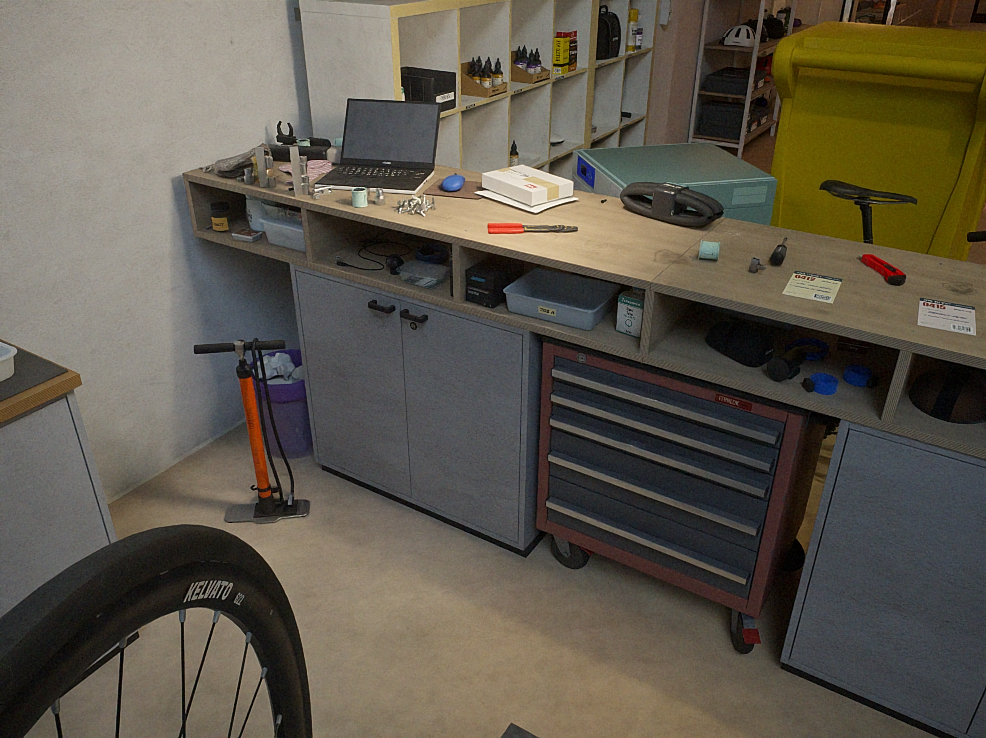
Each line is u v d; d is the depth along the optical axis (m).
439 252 2.494
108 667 2.132
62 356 2.453
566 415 2.160
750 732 1.971
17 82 2.138
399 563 2.473
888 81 3.128
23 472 1.773
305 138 3.057
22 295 2.300
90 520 1.954
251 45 2.736
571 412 2.147
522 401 2.200
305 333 2.578
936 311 1.700
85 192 2.377
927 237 3.278
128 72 2.391
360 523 2.633
